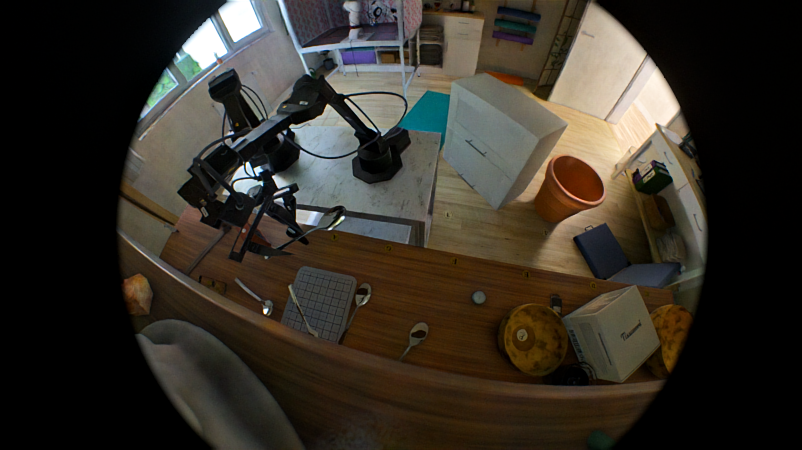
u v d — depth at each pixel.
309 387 0.099
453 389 0.097
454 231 1.572
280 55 2.321
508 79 2.588
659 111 2.129
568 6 1.385
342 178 0.770
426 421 0.090
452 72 2.711
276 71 2.377
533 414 0.087
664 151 1.082
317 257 0.665
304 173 0.794
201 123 1.618
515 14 1.922
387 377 0.102
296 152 0.846
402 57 1.832
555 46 1.875
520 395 0.093
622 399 0.082
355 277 0.631
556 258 1.437
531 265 1.424
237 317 0.116
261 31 1.880
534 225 1.571
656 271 0.980
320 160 0.823
